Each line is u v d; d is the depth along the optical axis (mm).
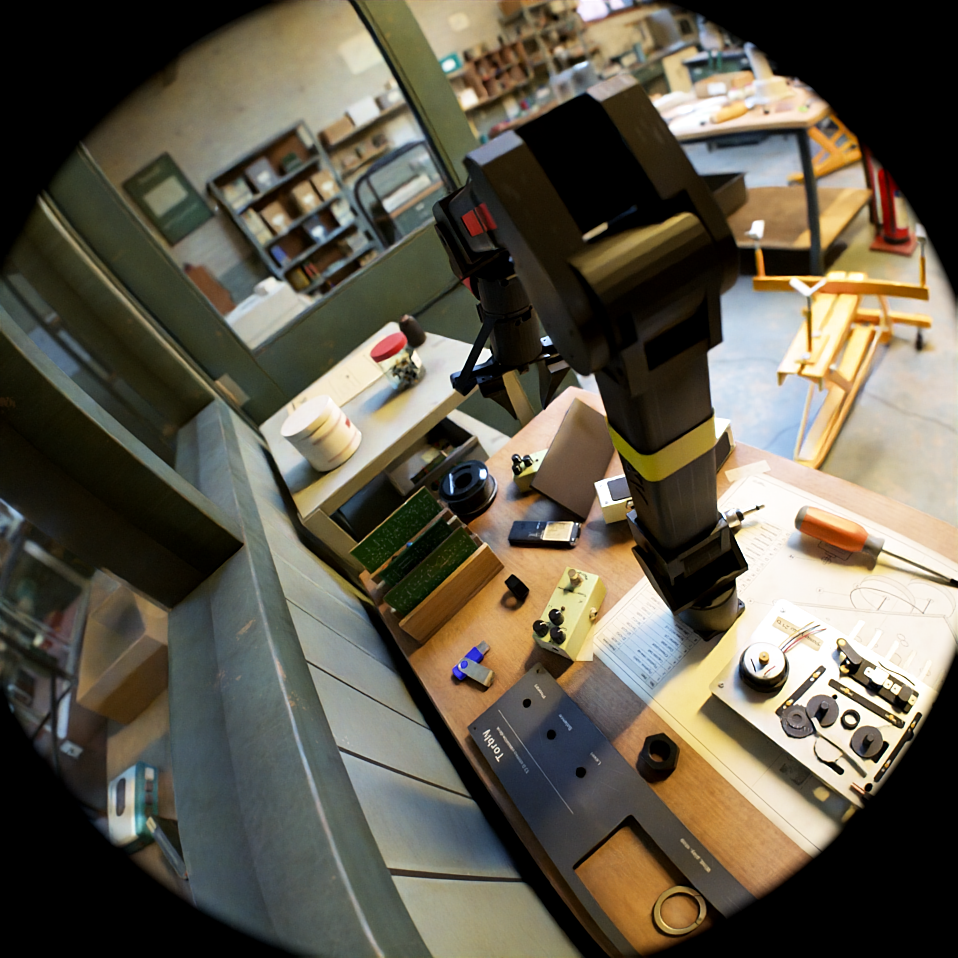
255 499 670
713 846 310
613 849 342
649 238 187
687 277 189
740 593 439
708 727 373
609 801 359
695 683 404
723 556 401
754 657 352
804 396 1553
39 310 3027
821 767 292
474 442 942
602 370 248
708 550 369
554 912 360
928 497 1104
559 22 3755
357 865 211
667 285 189
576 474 613
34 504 345
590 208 208
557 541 580
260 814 241
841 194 1956
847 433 1372
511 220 188
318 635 466
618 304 190
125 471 379
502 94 4231
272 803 243
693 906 284
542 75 4340
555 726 425
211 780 273
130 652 629
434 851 303
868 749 279
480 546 577
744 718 347
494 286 436
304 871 206
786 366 1080
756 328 1914
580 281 197
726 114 1636
